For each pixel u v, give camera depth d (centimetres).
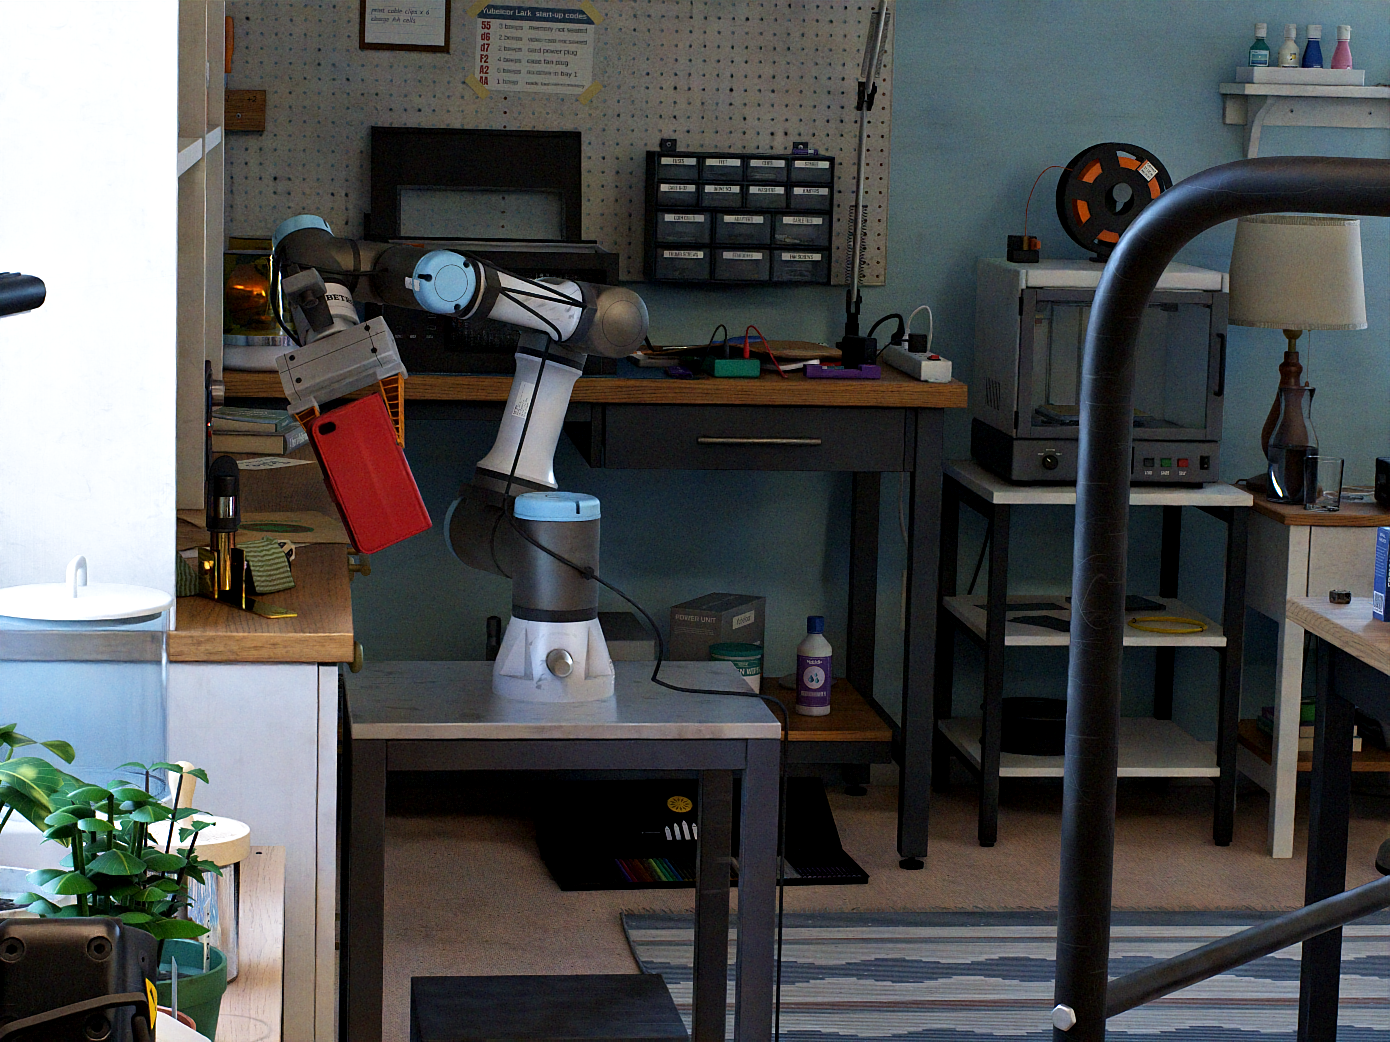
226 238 570.6
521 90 573.1
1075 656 175.3
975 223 589.1
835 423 522.9
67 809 191.8
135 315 281.8
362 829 318.3
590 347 334.9
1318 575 545.9
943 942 489.6
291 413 320.1
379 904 319.6
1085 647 174.8
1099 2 586.1
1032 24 585.2
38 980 96.3
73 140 279.0
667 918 499.3
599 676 333.3
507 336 516.5
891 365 551.5
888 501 594.4
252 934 253.9
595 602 333.8
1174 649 597.0
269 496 377.6
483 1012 337.9
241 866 275.4
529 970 470.0
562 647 330.7
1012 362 550.3
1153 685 605.6
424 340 514.9
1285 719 548.8
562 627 331.1
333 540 342.4
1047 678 602.9
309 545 339.7
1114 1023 449.7
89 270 280.7
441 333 515.0
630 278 580.3
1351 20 592.3
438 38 569.2
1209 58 590.1
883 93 581.7
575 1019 336.3
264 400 512.9
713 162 564.2
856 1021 447.3
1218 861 548.4
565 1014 338.0
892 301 589.2
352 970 320.2
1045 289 545.4
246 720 288.0
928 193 587.2
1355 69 593.7
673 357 540.7
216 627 288.5
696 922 358.3
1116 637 174.9
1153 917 508.1
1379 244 599.0
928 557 529.0
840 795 591.2
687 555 591.2
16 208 279.2
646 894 515.6
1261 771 561.5
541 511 329.7
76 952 96.7
